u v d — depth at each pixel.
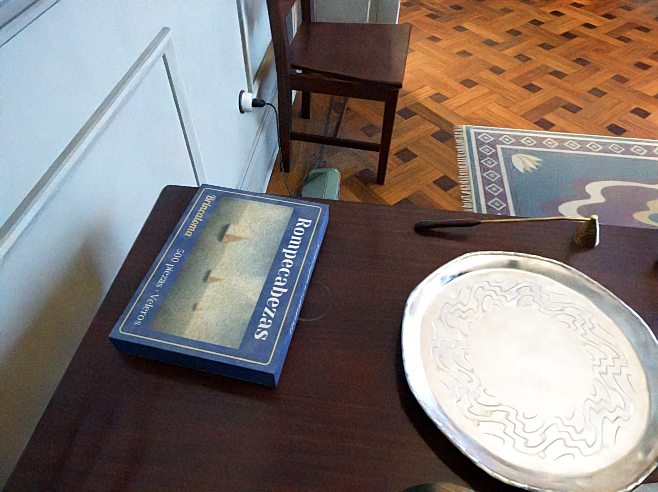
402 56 1.601
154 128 0.884
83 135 0.648
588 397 0.482
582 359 0.511
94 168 0.701
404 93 2.286
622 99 2.272
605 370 0.502
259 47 1.610
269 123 1.791
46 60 0.576
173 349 0.484
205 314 0.513
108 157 0.736
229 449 0.459
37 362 0.616
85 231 0.694
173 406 0.487
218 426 0.474
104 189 0.734
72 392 0.496
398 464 0.451
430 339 0.525
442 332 0.531
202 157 1.158
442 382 0.491
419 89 2.313
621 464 0.436
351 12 2.120
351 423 0.477
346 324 0.555
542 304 0.558
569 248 0.640
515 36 2.718
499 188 1.816
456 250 0.635
